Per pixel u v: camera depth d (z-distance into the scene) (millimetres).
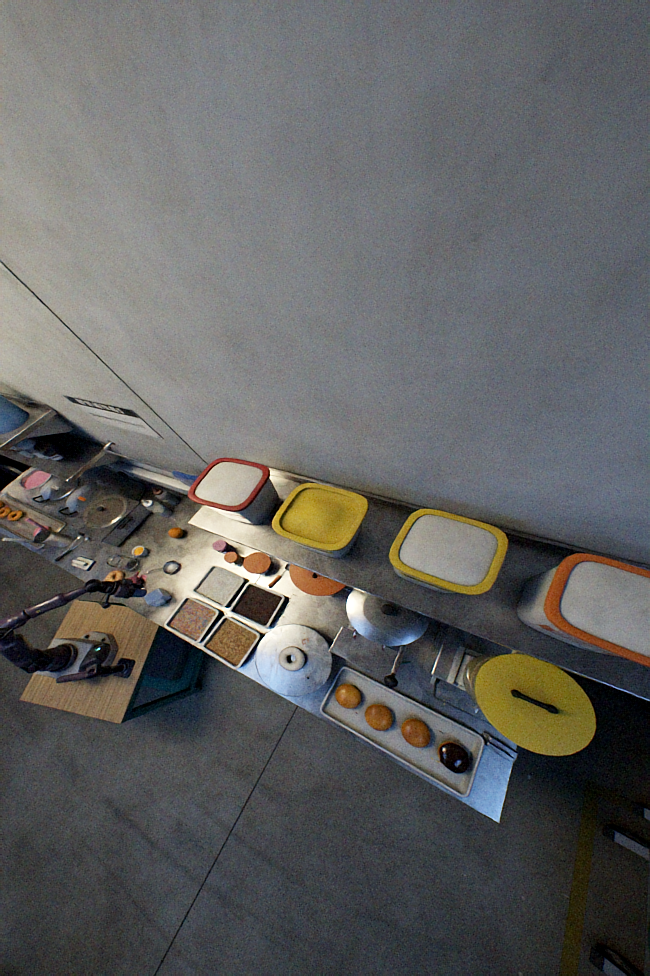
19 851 1623
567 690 623
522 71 147
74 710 1350
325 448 582
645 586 410
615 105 146
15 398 1174
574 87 146
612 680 463
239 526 747
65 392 893
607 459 343
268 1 157
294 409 499
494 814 846
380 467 567
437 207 204
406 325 289
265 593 1304
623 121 149
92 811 1663
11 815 1717
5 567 2765
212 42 176
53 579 2592
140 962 1336
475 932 1226
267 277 300
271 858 1442
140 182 264
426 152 183
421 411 388
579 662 482
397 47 154
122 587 1193
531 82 149
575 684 627
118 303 425
